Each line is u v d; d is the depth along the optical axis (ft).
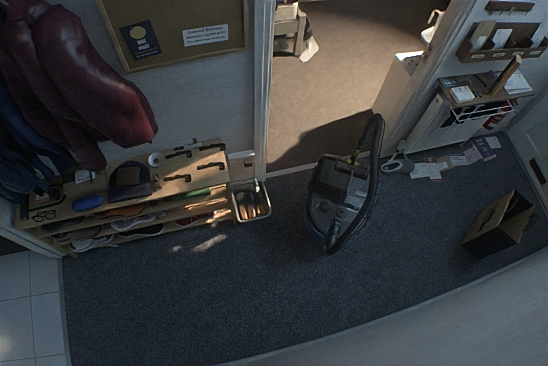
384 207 7.275
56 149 3.756
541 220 7.247
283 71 8.854
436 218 7.198
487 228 6.090
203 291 6.377
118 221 5.706
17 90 2.829
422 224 7.127
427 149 7.982
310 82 8.721
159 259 6.605
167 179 5.036
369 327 5.536
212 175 5.116
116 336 5.889
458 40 4.460
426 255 6.823
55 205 4.760
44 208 4.759
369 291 6.478
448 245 6.928
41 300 6.057
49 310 5.986
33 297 6.067
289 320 6.200
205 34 3.444
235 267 6.611
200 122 4.927
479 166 7.845
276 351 5.644
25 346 5.616
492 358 1.343
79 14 2.781
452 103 5.170
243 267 6.617
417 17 10.310
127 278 6.398
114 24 2.983
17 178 3.431
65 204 4.807
